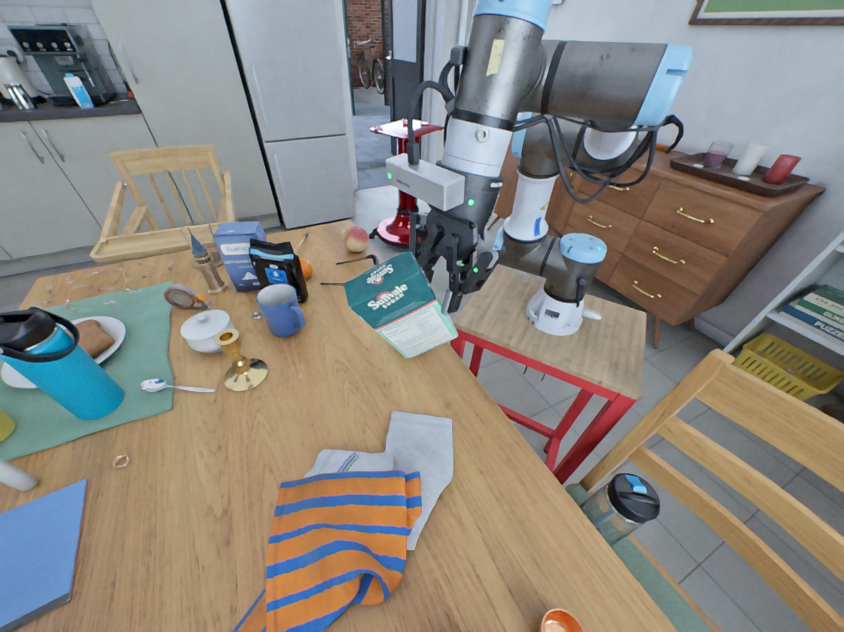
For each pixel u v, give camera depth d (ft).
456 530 1.485
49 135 5.937
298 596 1.297
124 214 7.146
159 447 1.751
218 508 1.535
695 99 5.231
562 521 1.520
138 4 5.473
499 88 0.909
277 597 1.294
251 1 5.791
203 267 2.591
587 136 1.521
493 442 1.806
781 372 4.576
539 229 2.131
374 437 1.815
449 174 0.937
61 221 6.749
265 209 8.388
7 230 6.469
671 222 4.818
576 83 1.023
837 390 4.703
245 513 1.522
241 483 1.621
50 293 2.717
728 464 1.744
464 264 1.272
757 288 5.220
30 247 6.785
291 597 1.295
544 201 1.976
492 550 1.430
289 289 2.361
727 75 4.829
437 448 1.754
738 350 5.367
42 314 1.514
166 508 1.532
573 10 6.504
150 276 2.915
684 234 4.714
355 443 1.787
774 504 1.630
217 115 6.814
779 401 1.507
